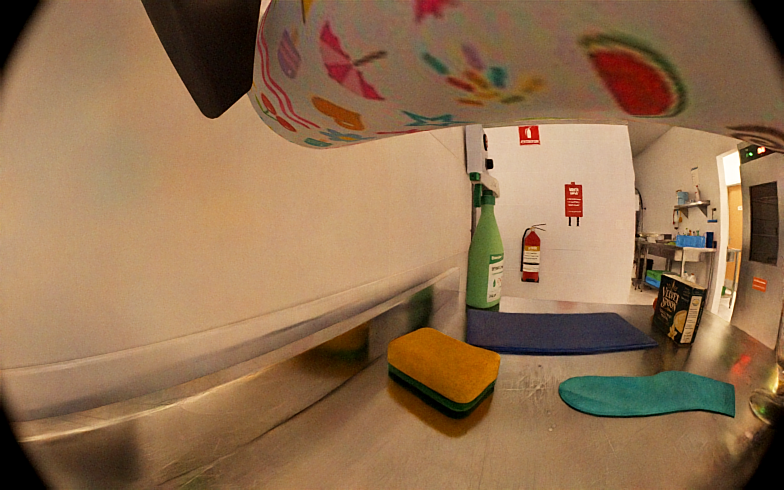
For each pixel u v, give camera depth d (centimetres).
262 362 14.8
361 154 32.9
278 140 21.2
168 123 11.9
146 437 5.9
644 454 6.8
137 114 9.5
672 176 238.1
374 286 37.1
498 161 219.4
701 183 160.1
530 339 29.0
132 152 9.8
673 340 18.9
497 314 39.7
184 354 13.5
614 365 19.2
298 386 16.7
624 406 12.4
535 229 205.2
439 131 60.5
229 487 7.6
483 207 46.5
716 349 11.7
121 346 9.0
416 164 48.6
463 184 82.8
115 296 9.2
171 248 13.3
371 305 36.5
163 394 8.4
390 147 39.6
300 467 10.9
